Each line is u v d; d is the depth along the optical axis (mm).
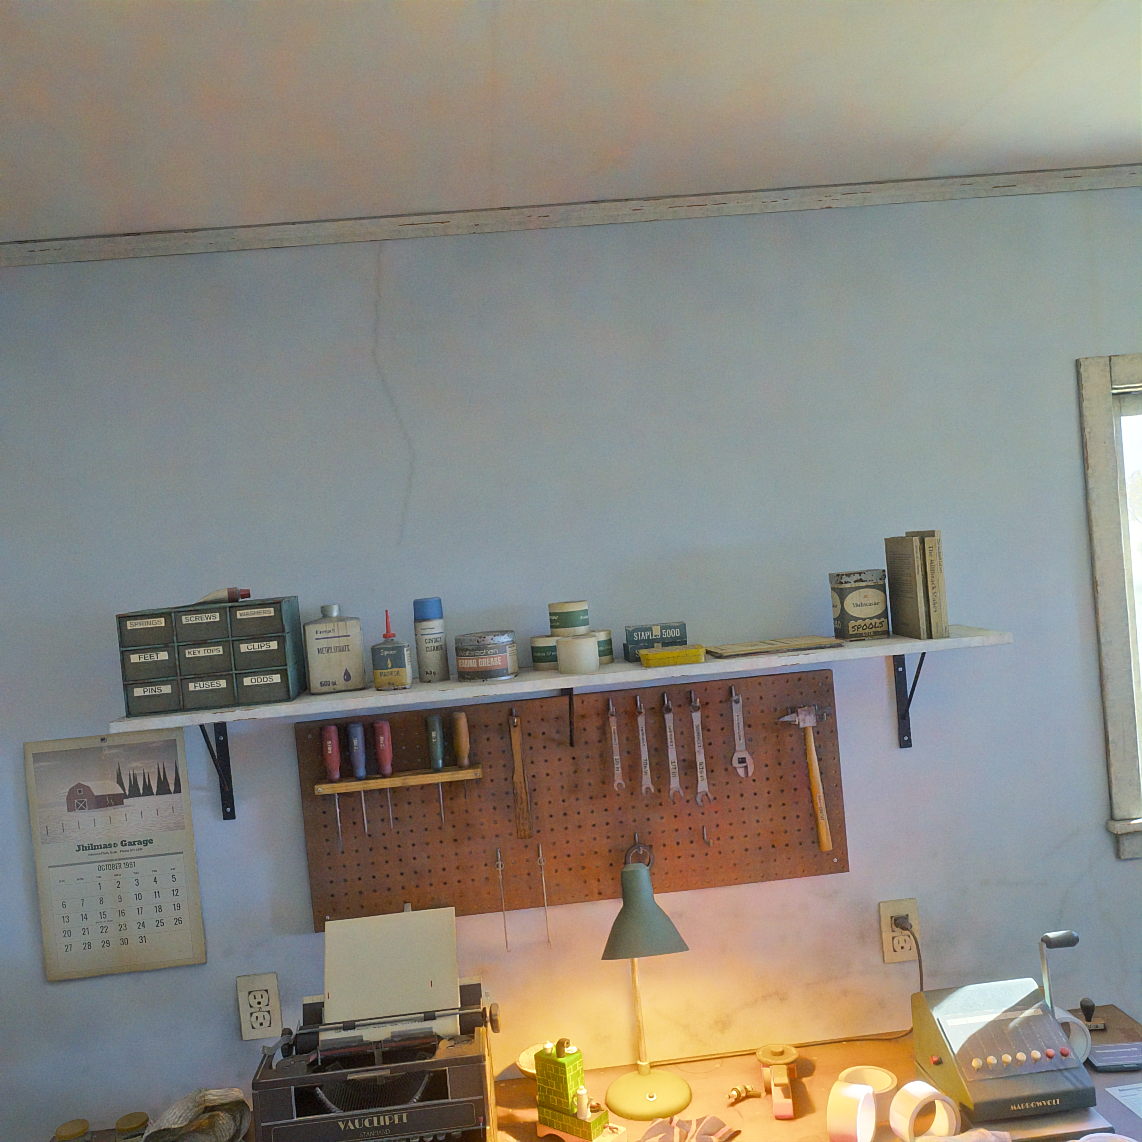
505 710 2011
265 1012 2009
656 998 2067
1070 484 2103
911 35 1421
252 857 2008
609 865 2032
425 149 1665
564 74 1443
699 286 2044
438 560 2021
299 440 1998
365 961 1804
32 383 1962
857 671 2081
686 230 2040
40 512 1968
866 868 2091
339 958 1807
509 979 2047
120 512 1978
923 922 2101
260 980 2009
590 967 2057
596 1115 1789
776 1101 1829
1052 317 2094
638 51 1395
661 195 1998
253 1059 2016
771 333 2056
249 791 2005
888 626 1969
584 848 2027
